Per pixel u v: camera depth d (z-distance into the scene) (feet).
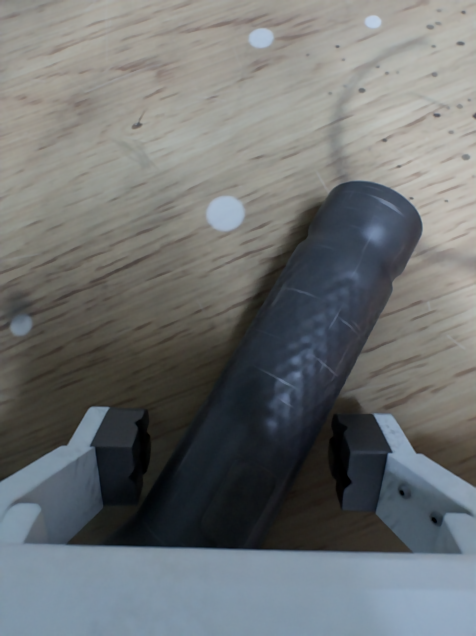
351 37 0.510
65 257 0.463
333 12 0.521
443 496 0.254
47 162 0.495
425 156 0.463
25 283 0.458
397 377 0.406
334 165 0.468
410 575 0.176
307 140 0.478
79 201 0.479
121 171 0.485
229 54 0.516
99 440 0.298
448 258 0.432
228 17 0.531
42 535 0.236
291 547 0.376
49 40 0.542
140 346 0.432
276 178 0.469
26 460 0.411
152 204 0.472
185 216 0.465
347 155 0.470
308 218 0.454
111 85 0.517
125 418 0.323
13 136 0.508
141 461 0.338
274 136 0.482
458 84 0.483
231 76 0.508
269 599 0.164
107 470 0.301
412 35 0.505
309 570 0.178
